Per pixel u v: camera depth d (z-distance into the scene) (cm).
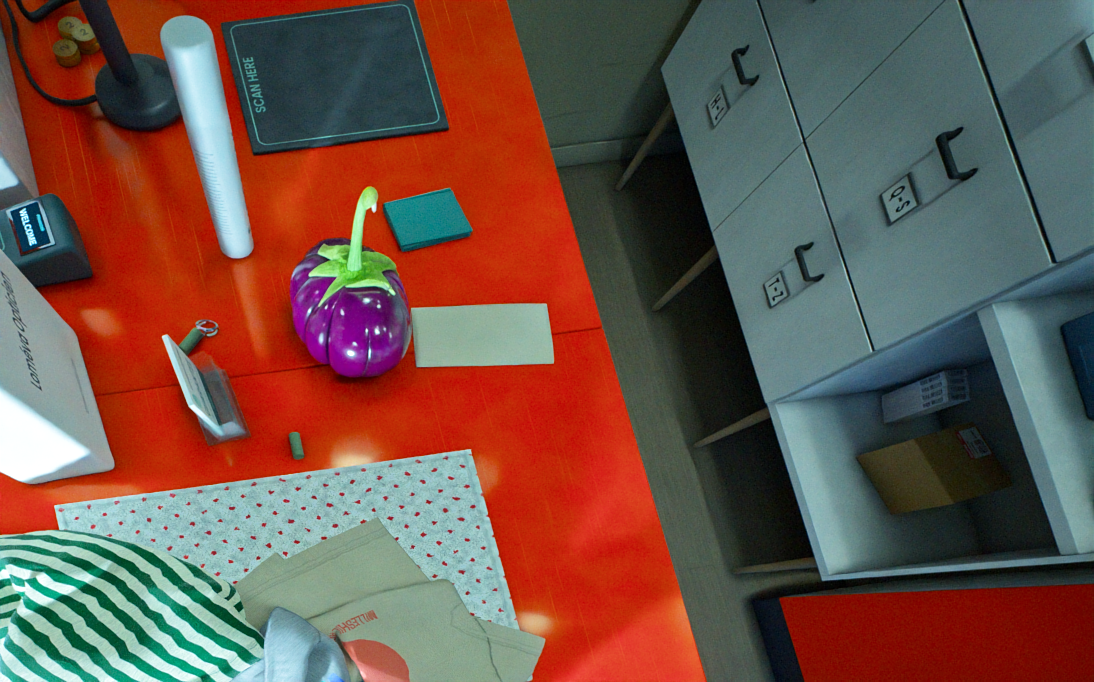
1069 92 56.7
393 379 35.9
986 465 88.9
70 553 30.5
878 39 71.2
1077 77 55.9
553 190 36.9
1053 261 60.9
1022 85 59.8
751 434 128.0
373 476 35.0
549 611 34.8
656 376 129.0
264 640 30.3
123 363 35.9
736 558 125.9
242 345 36.0
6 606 33.4
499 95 37.4
